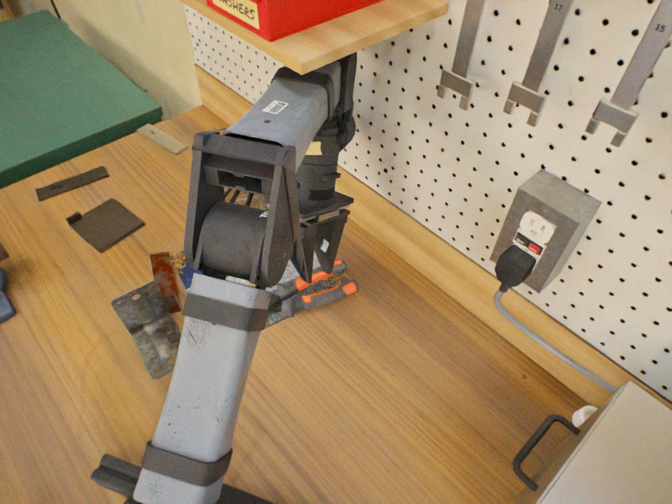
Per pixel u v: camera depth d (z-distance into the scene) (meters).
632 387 0.457
